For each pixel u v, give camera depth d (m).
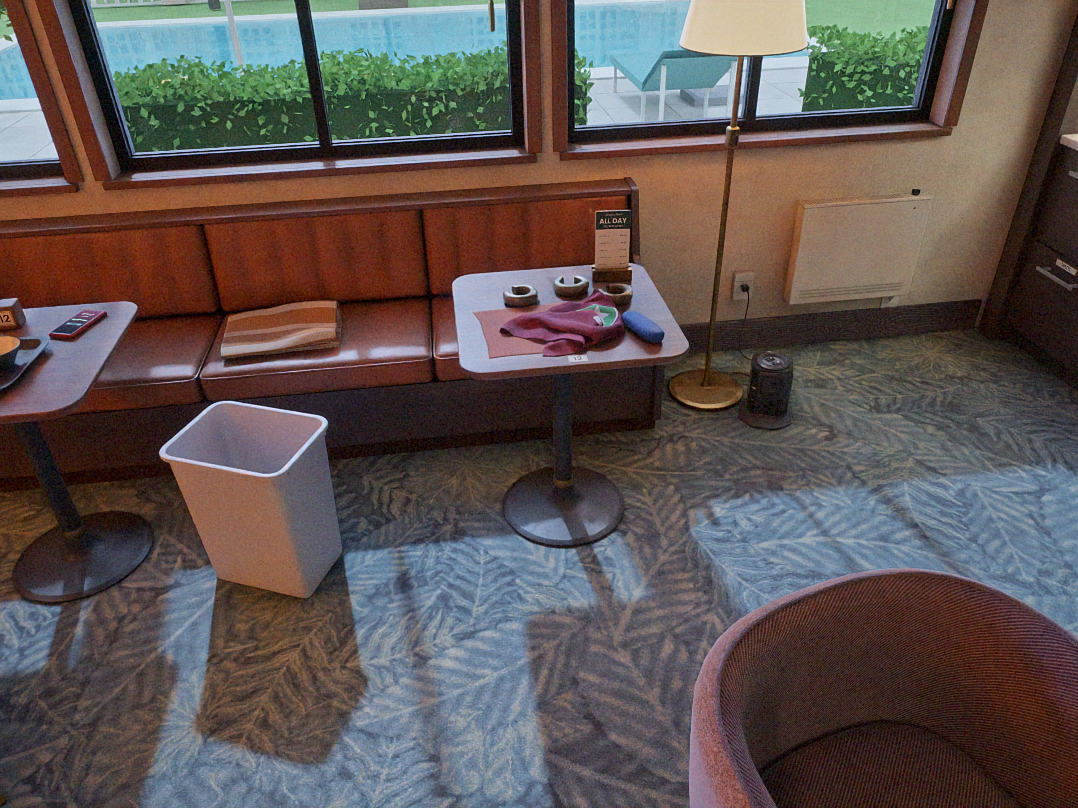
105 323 2.347
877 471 2.853
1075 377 3.246
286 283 2.991
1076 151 3.059
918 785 1.418
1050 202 3.214
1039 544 2.529
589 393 2.923
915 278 3.534
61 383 2.070
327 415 2.831
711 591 2.401
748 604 2.355
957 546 2.531
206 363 2.740
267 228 2.893
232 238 2.893
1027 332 3.411
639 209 3.192
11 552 2.621
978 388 3.283
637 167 3.097
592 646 2.242
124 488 2.884
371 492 2.829
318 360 2.725
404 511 2.739
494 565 2.514
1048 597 2.347
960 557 2.491
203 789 1.918
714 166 3.135
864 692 1.502
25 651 2.279
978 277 3.573
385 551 2.579
